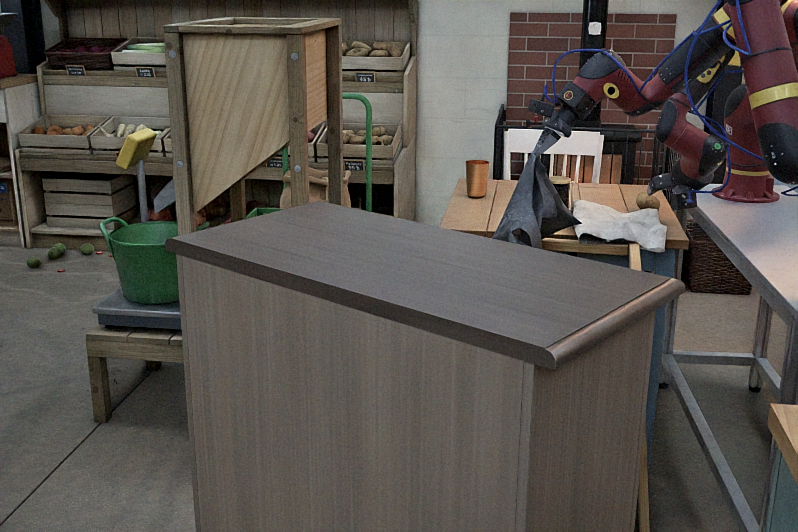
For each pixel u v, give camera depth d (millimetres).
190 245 1755
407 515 1535
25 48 5166
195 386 1855
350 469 1603
